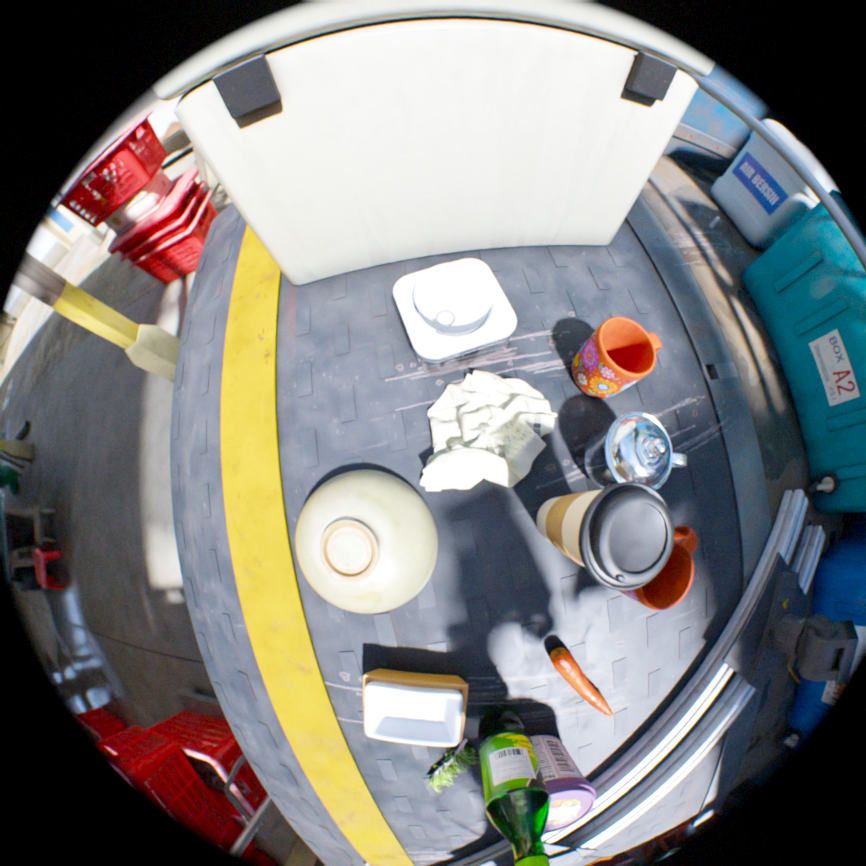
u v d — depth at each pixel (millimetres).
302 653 309
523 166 265
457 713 258
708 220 455
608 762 273
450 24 94
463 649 318
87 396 1184
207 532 350
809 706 193
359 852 220
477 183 288
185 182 836
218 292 417
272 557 331
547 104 180
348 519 285
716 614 314
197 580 354
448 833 246
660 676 301
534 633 319
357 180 255
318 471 357
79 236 1688
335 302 399
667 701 291
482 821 252
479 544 341
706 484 349
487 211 336
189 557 364
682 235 437
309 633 320
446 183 283
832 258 184
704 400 372
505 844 224
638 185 282
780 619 244
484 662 315
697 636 309
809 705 194
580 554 192
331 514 291
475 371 355
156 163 634
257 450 355
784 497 336
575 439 362
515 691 306
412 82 151
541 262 411
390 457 359
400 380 376
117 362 1217
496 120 202
